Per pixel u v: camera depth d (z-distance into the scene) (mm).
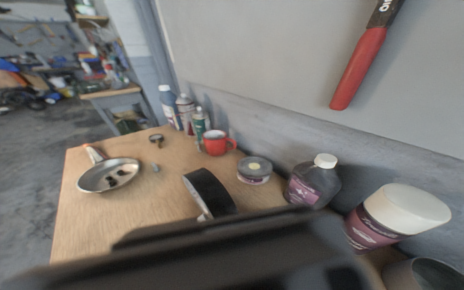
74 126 2649
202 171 315
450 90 158
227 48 370
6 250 1014
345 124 250
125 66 1454
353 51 200
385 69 186
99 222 355
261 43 295
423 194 199
